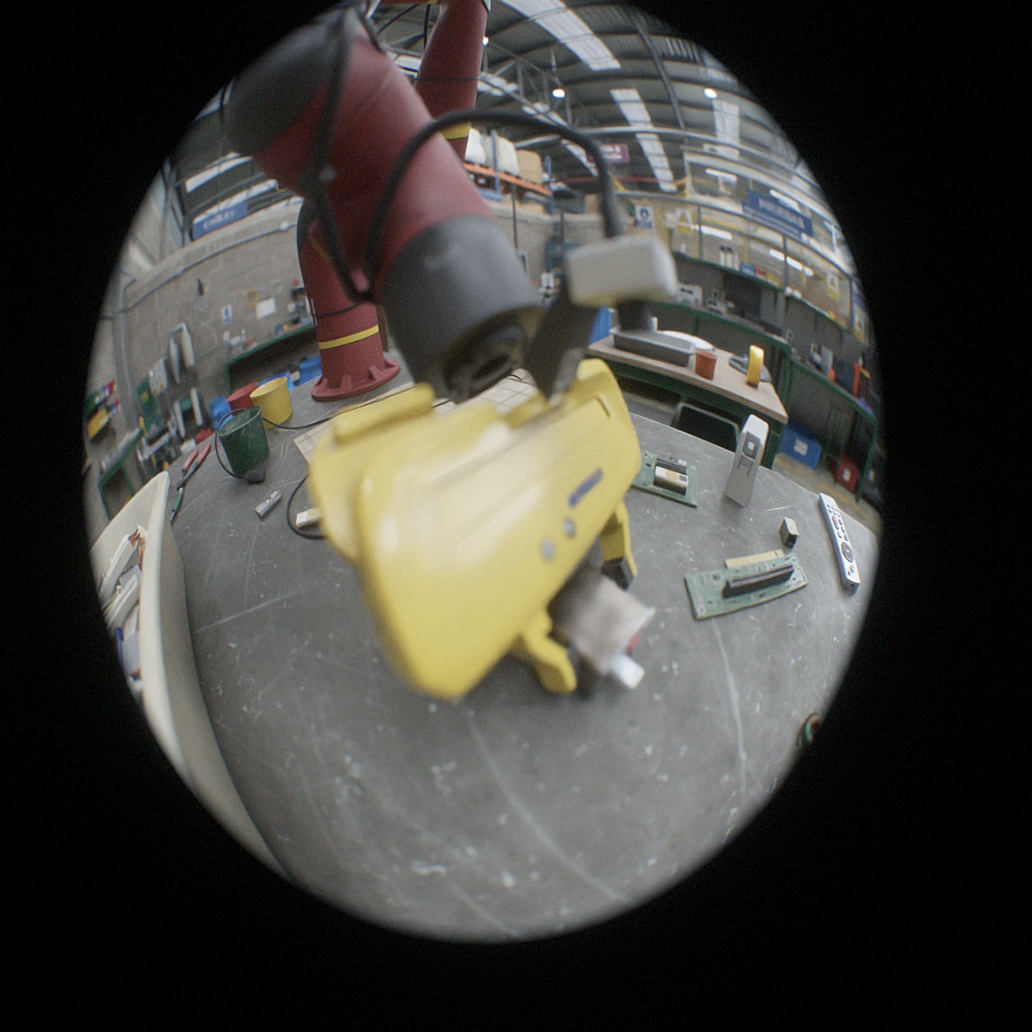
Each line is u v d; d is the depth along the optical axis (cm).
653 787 7.6
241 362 309.5
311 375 223.5
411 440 9.8
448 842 7.0
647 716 11.0
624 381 319.1
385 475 8.9
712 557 18.2
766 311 183.8
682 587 16.9
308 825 6.0
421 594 8.3
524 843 6.9
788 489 21.7
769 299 175.4
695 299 222.2
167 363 205.6
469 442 11.1
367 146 8.8
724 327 232.0
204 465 36.9
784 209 109.9
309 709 11.9
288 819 5.8
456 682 8.0
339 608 18.1
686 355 76.8
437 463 10.1
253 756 8.0
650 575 18.4
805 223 92.0
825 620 8.4
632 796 7.7
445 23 14.6
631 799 7.5
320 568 20.9
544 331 11.6
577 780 9.2
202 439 242.0
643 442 32.6
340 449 9.5
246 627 15.4
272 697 11.8
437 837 7.2
